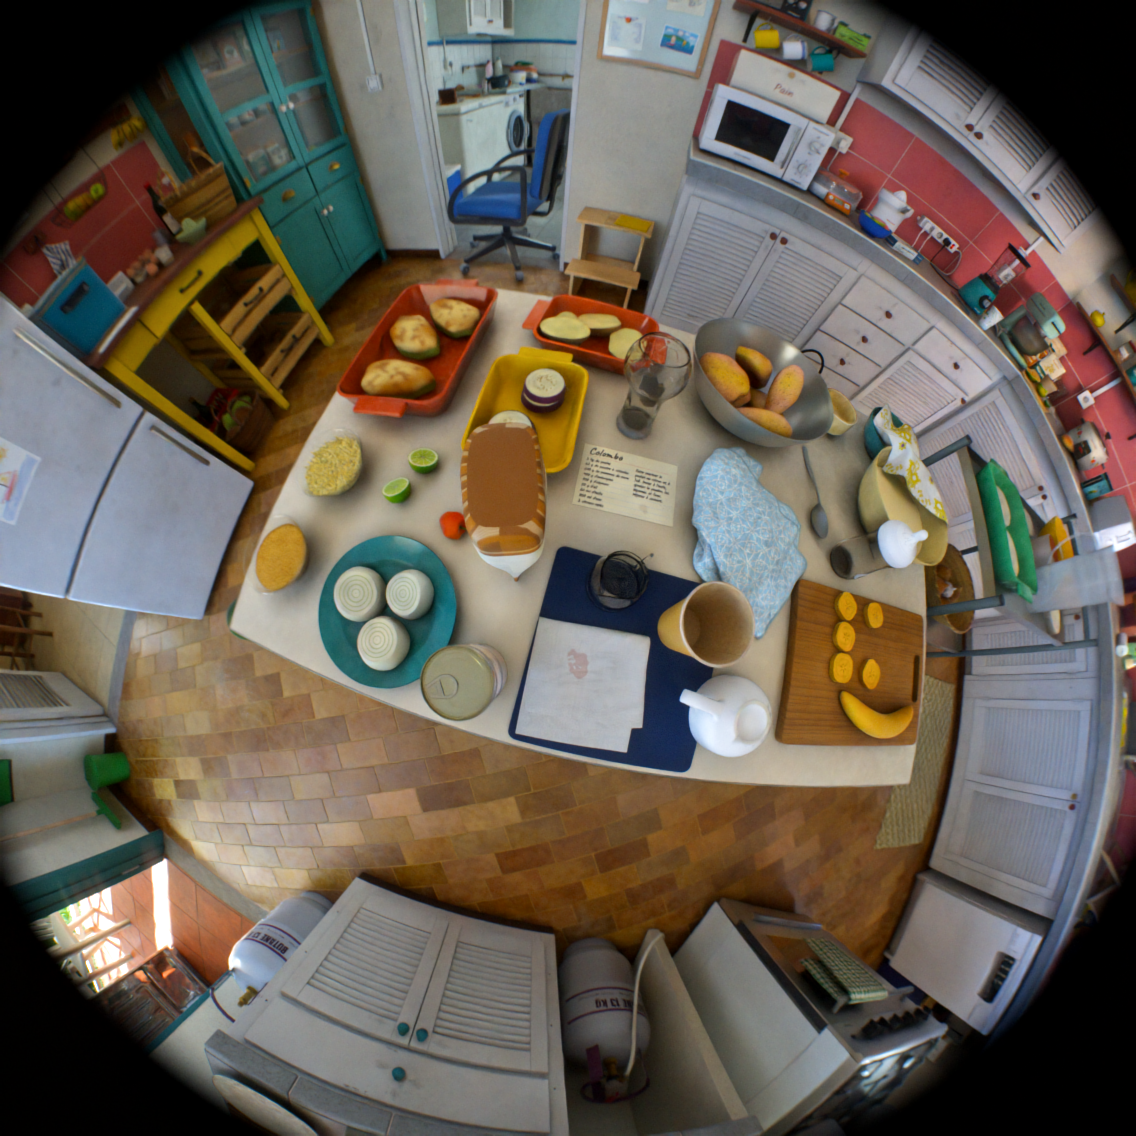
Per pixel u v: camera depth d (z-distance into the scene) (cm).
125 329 43.7
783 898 92.5
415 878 89.9
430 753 103.4
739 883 95.1
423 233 151.6
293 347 124.7
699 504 42.2
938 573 71.8
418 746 103.6
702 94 59.1
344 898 70.9
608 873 95.7
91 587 50.7
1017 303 60.7
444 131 130.8
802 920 76.3
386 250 163.3
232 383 120.1
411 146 95.9
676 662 40.5
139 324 48.8
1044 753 56.3
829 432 51.0
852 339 109.8
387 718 105.1
